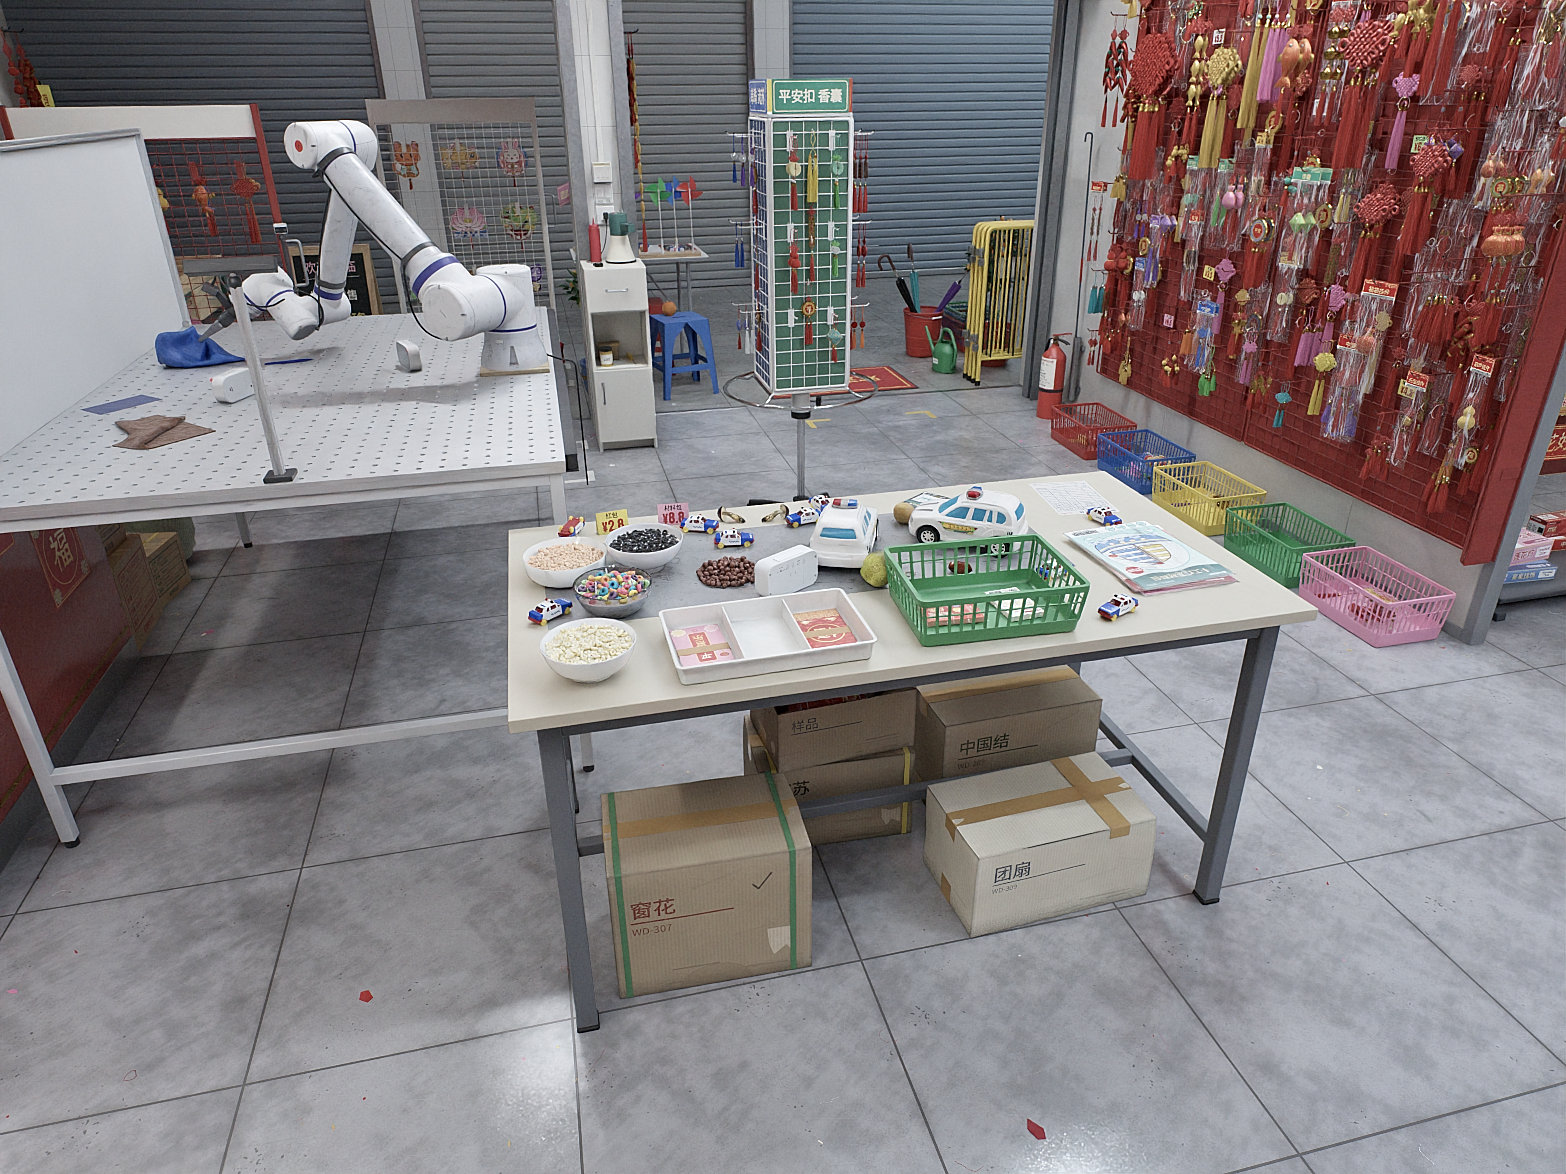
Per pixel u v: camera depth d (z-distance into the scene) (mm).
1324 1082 1878
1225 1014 2017
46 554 2795
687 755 2812
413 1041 1975
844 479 4772
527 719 1624
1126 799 2279
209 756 2471
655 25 8407
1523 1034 1969
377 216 2844
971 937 2201
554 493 2399
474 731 2925
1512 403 2952
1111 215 5069
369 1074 1909
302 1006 2052
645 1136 1792
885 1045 1958
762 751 2421
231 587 3785
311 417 2686
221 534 4238
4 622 2551
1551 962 2129
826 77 8892
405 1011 2039
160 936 2225
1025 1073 1900
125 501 2172
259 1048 1963
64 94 7648
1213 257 4342
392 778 2729
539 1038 1979
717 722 2957
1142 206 4799
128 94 7742
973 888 2149
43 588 2759
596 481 4773
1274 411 4083
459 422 2636
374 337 3547
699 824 2059
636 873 1934
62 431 2593
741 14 8534
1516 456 3033
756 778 2197
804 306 3725
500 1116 1829
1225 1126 1801
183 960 2163
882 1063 1922
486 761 2794
